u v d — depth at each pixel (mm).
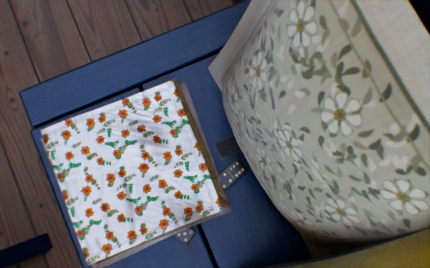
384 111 326
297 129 390
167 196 628
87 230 620
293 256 625
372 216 380
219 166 640
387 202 355
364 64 328
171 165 635
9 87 1107
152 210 624
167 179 632
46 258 1053
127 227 622
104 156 631
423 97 313
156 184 631
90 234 619
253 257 624
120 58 659
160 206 623
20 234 1059
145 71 657
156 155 634
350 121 343
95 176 631
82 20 1135
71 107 648
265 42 410
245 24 503
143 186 630
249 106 455
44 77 1112
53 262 1052
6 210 1066
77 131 639
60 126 639
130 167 631
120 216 624
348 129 347
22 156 1084
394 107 322
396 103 321
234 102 492
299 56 367
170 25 1138
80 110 648
